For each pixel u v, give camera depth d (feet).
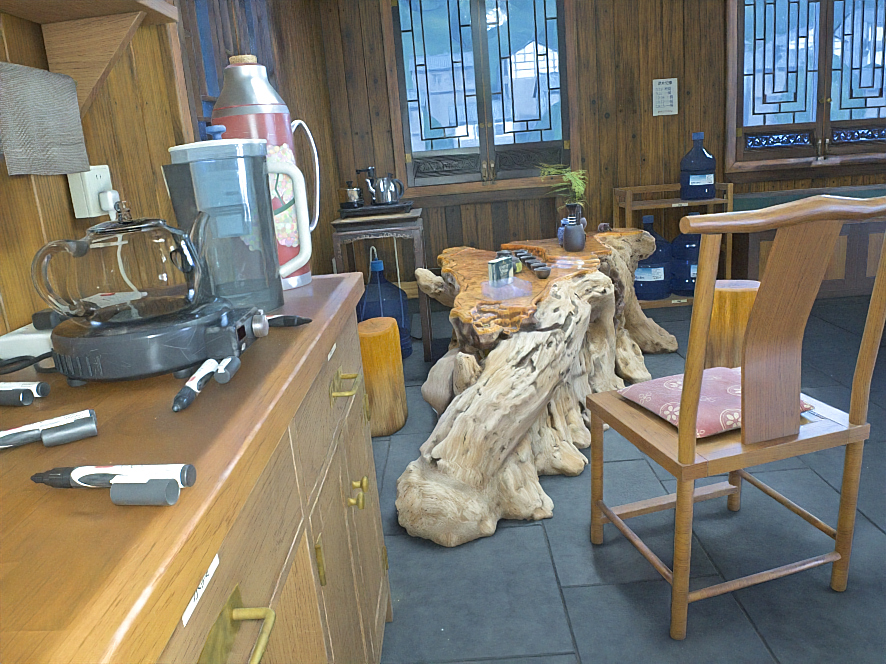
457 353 6.258
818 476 5.988
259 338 2.654
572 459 6.452
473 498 5.490
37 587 1.098
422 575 5.124
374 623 3.805
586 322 6.905
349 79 12.535
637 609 4.518
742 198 12.726
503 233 13.294
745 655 3.997
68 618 1.012
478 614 4.625
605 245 9.016
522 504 5.703
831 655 3.905
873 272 11.917
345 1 12.155
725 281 8.301
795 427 4.078
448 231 13.299
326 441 2.905
